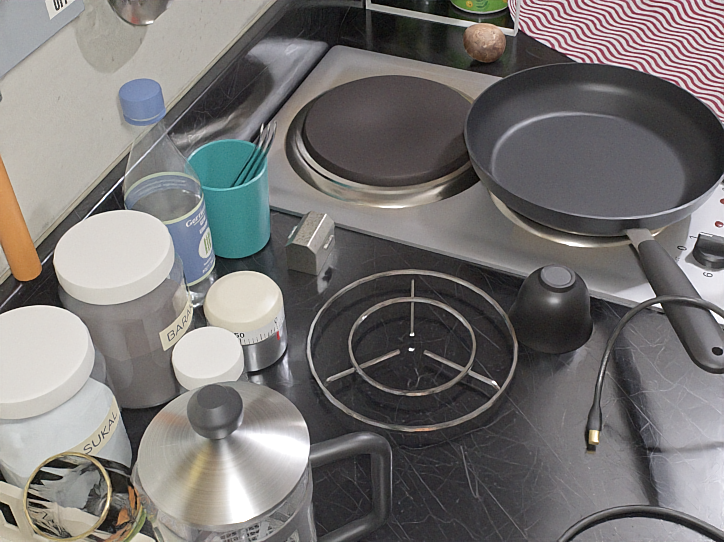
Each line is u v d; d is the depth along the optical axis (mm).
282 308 731
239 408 479
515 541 633
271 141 775
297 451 502
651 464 673
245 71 909
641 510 642
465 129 861
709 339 633
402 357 752
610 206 842
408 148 917
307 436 512
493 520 644
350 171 894
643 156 893
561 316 731
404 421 707
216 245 831
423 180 892
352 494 662
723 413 704
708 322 647
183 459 491
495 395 705
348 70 1056
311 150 925
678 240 839
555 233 843
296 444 504
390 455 560
